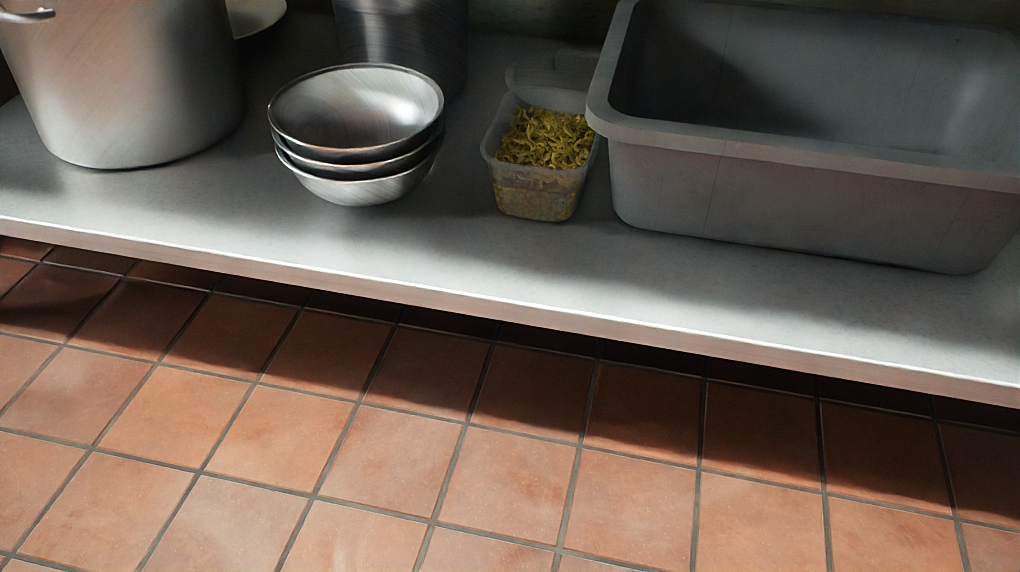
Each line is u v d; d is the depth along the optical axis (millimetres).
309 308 1259
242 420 1091
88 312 1247
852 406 1120
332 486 1012
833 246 941
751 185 902
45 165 1109
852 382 1151
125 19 971
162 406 1107
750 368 1170
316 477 1022
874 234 913
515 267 953
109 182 1079
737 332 873
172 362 1169
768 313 897
